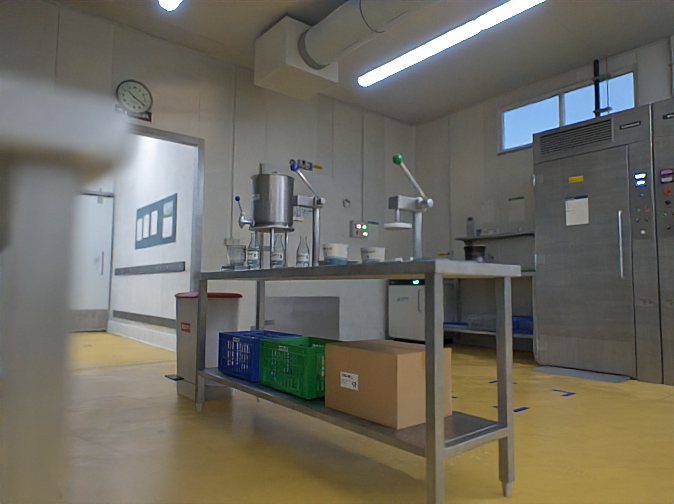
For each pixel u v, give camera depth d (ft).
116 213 24.562
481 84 18.466
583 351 13.110
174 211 17.908
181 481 5.596
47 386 1.014
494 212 19.428
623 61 15.915
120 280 23.275
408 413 5.239
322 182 18.792
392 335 20.411
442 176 21.629
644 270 12.064
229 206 16.474
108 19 14.175
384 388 5.293
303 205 7.503
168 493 5.268
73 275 1.057
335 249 6.038
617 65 16.055
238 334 8.843
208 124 16.127
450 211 21.139
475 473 5.909
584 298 13.172
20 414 0.980
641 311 12.066
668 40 14.923
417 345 6.039
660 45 15.088
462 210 20.667
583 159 13.401
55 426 1.019
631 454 6.638
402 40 15.243
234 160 16.607
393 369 5.204
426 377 4.568
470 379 12.084
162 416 8.403
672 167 11.705
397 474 5.858
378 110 21.240
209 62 16.275
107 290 24.336
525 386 11.261
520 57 16.298
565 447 6.912
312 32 13.161
